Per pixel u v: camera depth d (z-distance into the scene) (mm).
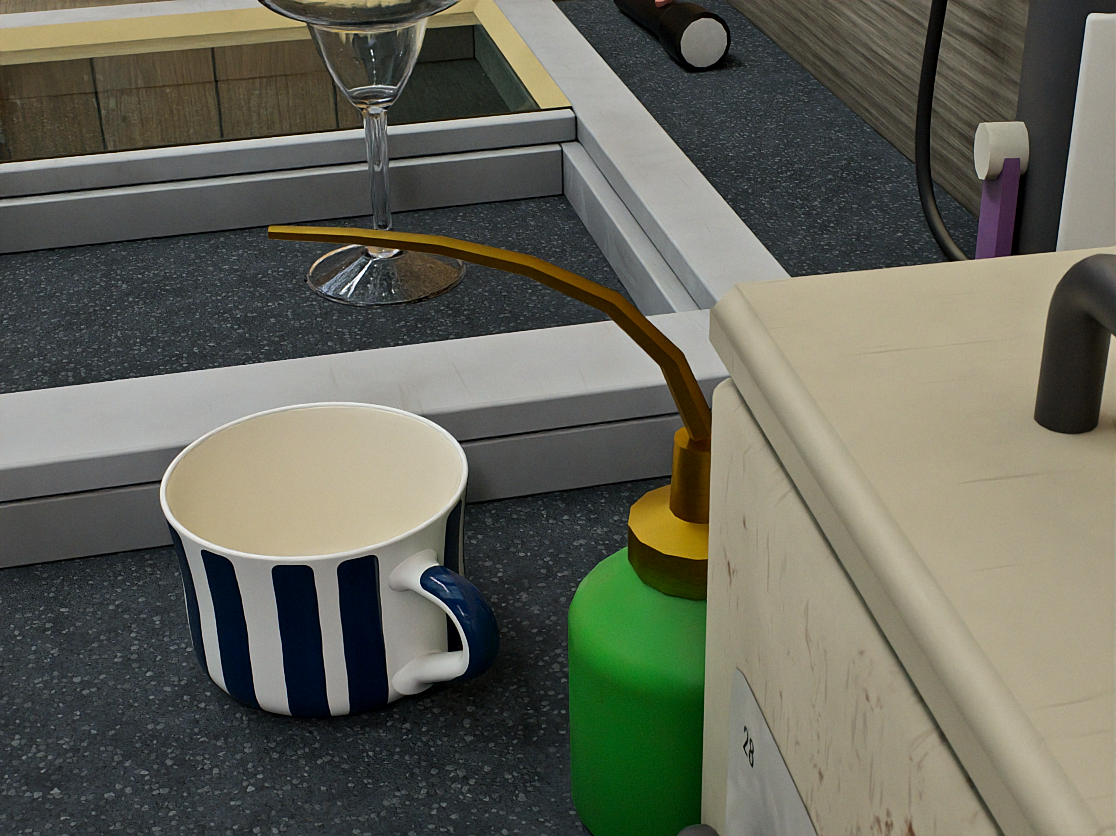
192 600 552
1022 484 307
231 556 521
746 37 1211
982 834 264
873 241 892
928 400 335
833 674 323
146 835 514
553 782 531
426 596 526
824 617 325
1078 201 513
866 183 963
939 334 360
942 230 863
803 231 906
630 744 477
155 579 633
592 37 1219
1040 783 242
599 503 673
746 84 1120
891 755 295
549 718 558
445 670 534
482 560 640
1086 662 262
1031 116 519
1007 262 392
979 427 326
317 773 537
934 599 279
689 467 462
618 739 479
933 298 376
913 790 286
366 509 616
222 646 547
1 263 891
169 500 554
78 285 865
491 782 532
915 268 390
